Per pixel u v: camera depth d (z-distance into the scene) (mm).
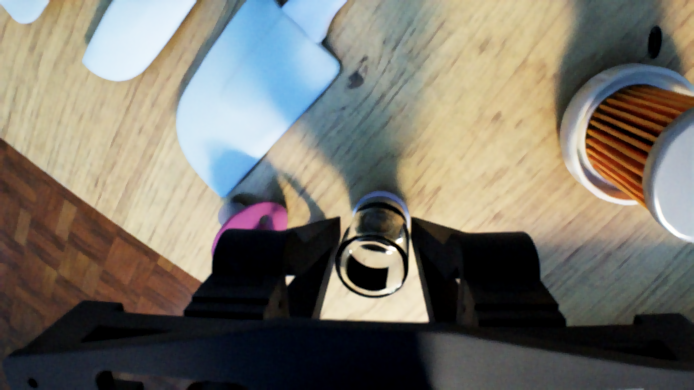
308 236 134
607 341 75
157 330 83
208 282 101
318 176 195
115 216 224
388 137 183
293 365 65
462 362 62
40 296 1360
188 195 211
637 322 82
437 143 180
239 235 110
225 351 65
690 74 151
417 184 188
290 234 110
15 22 193
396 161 186
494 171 180
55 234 1238
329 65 169
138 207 219
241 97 177
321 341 63
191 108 186
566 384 62
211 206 211
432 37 165
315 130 187
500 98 169
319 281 148
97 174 216
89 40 190
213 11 175
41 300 1366
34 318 1412
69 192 1168
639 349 75
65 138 212
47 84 202
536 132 171
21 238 1276
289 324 64
